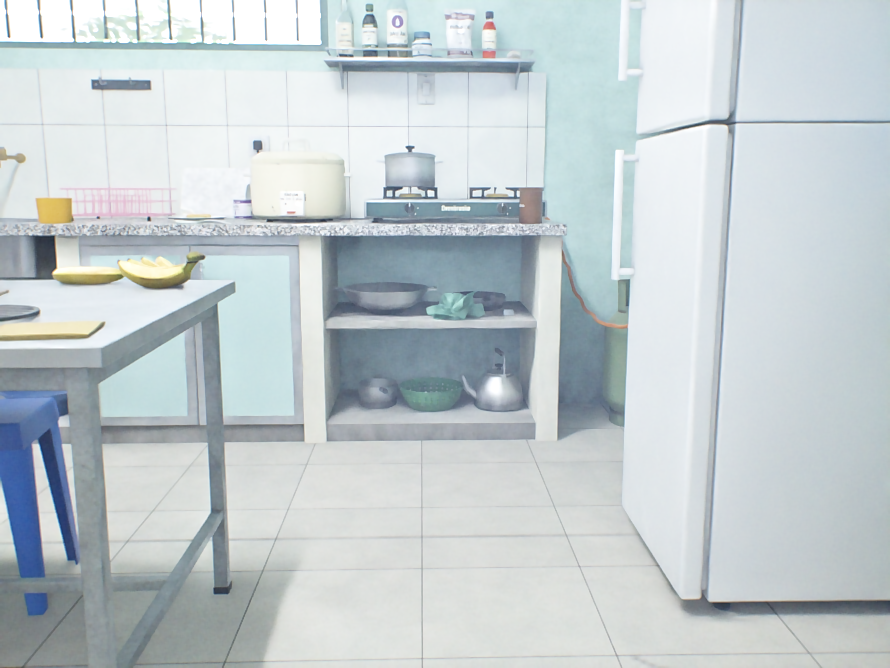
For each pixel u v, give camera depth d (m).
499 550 2.175
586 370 3.645
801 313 1.728
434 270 3.547
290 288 2.983
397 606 1.885
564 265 3.561
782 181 1.679
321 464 2.848
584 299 3.590
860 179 1.683
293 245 2.969
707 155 1.666
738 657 1.685
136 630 1.389
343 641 1.741
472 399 3.447
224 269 2.962
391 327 3.055
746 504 1.797
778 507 1.801
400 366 3.615
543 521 2.364
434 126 3.430
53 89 3.358
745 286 1.714
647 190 2.075
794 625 1.809
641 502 2.146
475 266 3.550
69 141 3.395
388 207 3.009
